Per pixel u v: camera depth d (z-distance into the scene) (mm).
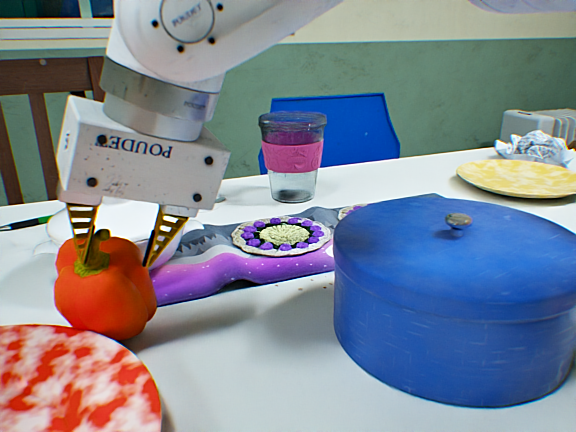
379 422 325
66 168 308
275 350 399
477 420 326
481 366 323
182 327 431
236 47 260
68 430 313
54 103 1672
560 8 301
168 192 342
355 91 2091
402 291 323
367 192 779
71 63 1124
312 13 265
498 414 331
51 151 1156
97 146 305
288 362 385
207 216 686
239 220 670
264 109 1964
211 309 458
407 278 329
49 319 445
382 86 2133
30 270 536
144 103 301
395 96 2175
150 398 314
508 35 2297
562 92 2548
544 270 337
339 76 2040
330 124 1367
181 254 568
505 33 2287
